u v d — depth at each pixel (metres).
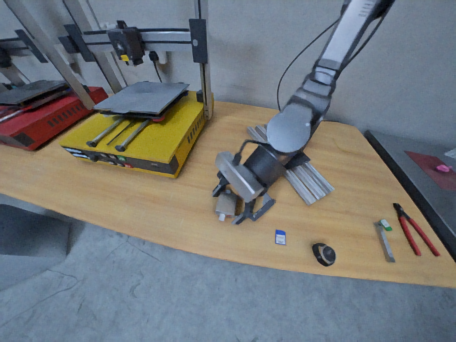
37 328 0.566
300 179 0.380
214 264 0.864
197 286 0.778
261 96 0.634
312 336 0.641
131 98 0.361
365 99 0.534
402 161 0.475
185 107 0.438
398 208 0.322
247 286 0.793
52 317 0.603
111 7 0.419
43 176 0.332
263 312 0.710
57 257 0.740
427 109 0.494
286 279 0.822
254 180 0.186
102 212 0.284
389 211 0.326
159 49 0.307
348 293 0.769
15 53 0.341
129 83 0.672
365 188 0.373
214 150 0.433
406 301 0.730
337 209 0.324
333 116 0.634
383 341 0.616
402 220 0.300
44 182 0.320
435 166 0.472
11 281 0.642
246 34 0.447
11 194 0.289
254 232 0.282
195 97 0.494
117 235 0.923
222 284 0.794
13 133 0.330
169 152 0.298
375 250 0.262
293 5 0.362
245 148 0.447
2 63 0.339
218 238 0.271
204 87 0.395
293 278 0.826
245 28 0.433
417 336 0.620
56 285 0.694
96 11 0.431
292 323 0.679
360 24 0.145
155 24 0.454
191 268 0.839
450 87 0.413
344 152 0.477
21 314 0.589
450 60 0.359
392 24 0.339
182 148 0.348
